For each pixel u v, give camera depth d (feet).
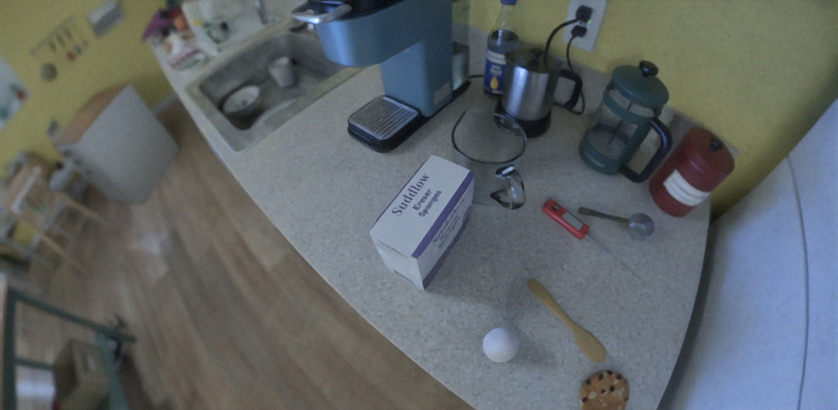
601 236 1.311
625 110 1.167
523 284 1.214
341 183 1.616
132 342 3.451
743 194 1.294
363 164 1.688
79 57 4.658
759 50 0.778
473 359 1.045
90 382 2.006
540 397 0.925
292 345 3.703
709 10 0.883
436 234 0.964
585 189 1.483
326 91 2.165
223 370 3.417
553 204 1.391
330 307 4.045
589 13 1.337
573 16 1.483
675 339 0.954
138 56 6.532
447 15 1.399
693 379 0.856
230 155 1.846
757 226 0.946
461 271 1.275
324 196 1.570
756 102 0.945
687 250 1.198
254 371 3.446
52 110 4.477
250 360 3.543
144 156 5.435
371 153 1.736
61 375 1.881
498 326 1.116
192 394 3.120
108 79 5.947
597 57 1.581
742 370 0.593
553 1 1.511
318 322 3.911
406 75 1.655
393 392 3.304
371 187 1.585
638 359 0.943
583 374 0.953
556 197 1.467
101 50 5.249
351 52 1.177
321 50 2.889
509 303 1.170
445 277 1.263
